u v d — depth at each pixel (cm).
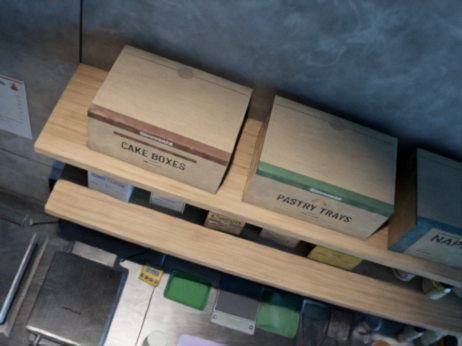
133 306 176.4
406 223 103.0
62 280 156.5
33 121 141.1
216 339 176.9
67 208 127.0
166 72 103.5
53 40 112.5
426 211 100.2
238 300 183.6
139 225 129.3
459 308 137.2
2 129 148.5
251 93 105.7
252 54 103.5
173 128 96.7
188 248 129.1
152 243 127.6
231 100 103.5
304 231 106.7
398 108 105.8
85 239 185.1
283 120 103.8
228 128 99.6
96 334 150.3
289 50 100.4
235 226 130.3
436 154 109.1
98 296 156.7
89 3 101.4
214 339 176.8
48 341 155.1
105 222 127.6
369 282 135.4
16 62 121.6
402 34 90.5
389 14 87.8
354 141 105.3
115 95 97.7
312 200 100.7
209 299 184.2
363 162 103.0
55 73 121.9
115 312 170.4
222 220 128.8
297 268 133.0
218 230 133.7
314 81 105.5
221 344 176.2
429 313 134.3
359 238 108.4
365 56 97.0
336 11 90.2
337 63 100.1
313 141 102.8
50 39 112.4
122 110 96.2
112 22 104.5
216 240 132.1
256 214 106.2
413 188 104.6
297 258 134.5
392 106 105.8
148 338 161.6
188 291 183.8
